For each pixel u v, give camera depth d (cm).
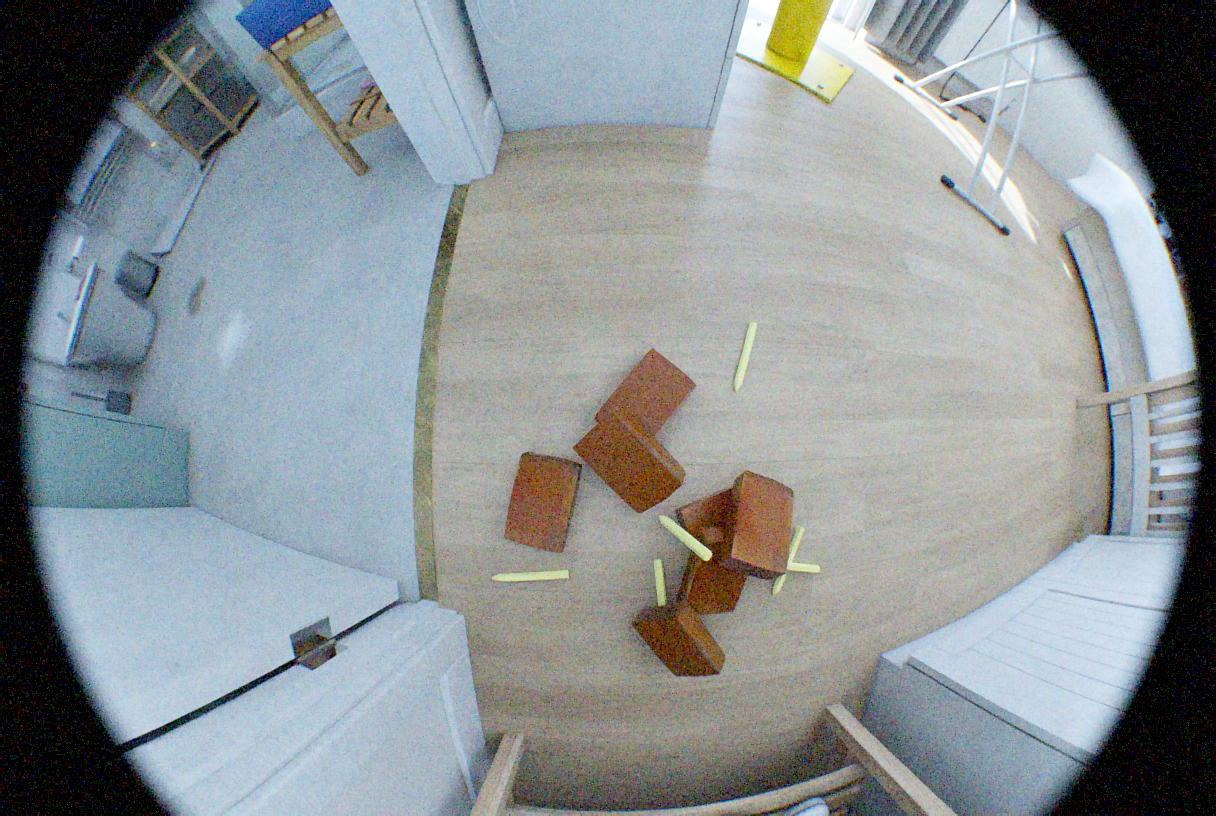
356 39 21.5
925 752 25.1
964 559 49.4
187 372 56.7
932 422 53.2
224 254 61.4
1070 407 52.9
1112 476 48.0
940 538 50.3
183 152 55.6
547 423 53.8
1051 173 72.1
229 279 59.8
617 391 50.9
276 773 8.8
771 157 60.4
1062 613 22.9
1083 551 34.4
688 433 53.5
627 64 45.1
